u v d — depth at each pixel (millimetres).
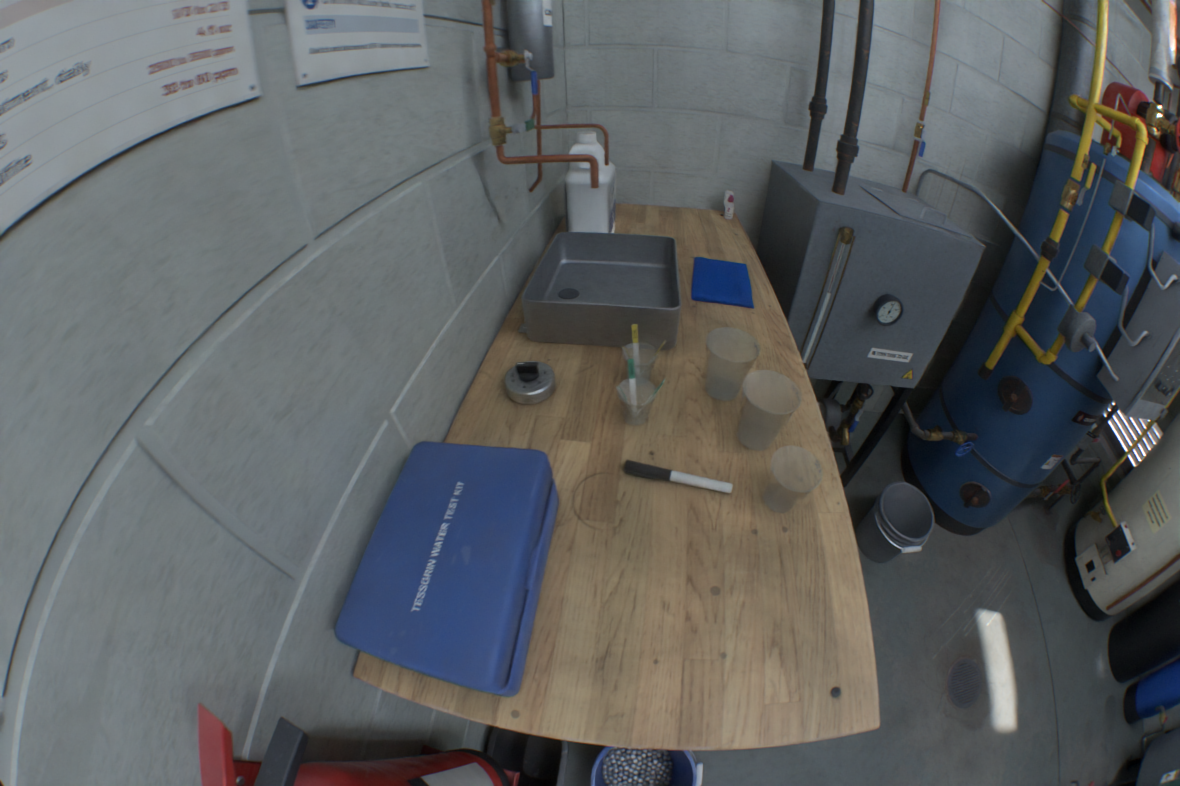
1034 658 685
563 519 443
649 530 431
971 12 482
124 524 107
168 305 142
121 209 93
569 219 892
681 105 999
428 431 505
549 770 773
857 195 815
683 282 833
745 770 739
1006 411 856
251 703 170
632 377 536
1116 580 548
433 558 312
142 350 126
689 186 1182
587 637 344
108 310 99
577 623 355
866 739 726
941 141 848
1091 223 436
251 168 182
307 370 280
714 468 489
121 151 78
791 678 295
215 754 73
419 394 476
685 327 710
